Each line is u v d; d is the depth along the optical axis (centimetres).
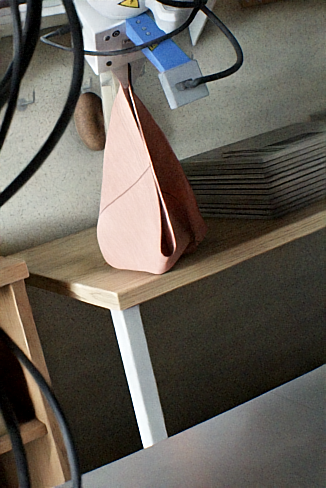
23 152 120.5
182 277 86.6
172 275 86.0
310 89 145.5
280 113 142.4
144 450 61.6
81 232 123.3
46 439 92.1
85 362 126.7
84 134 120.5
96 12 76.1
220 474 54.6
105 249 90.2
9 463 111.3
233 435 60.0
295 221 93.9
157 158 89.5
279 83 142.1
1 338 39.5
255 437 58.6
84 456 127.4
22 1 104.5
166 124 131.5
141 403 86.8
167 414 134.2
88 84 124.8
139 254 87.0
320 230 148.0
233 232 96.8
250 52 138.8
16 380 95.6
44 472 97.1
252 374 142.1
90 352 127.0
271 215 97.9
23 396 95.1
